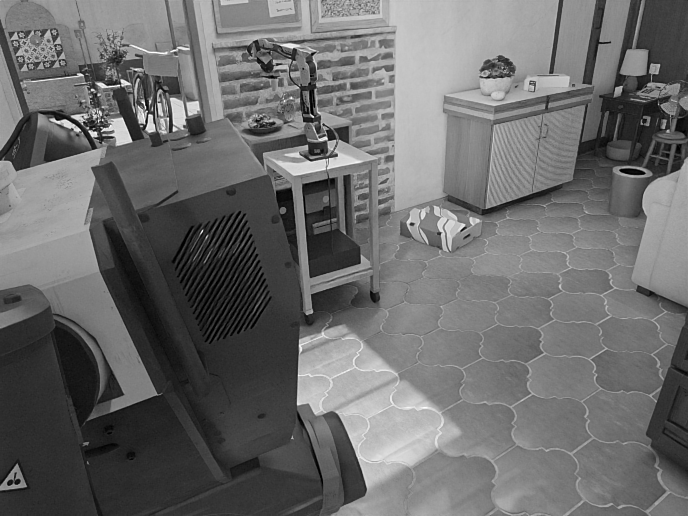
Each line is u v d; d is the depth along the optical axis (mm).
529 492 1667
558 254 3096
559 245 3199
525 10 3705
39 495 217
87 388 309
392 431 1921
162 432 394
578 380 2123
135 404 365
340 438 612
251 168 370
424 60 3388
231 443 451
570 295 2693
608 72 4605
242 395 431
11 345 209
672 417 1644
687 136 4405
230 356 410
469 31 3499
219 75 2696
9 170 378
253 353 416
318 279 2509
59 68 7389
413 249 3225
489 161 3394
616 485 1675
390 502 1656
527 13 3727
